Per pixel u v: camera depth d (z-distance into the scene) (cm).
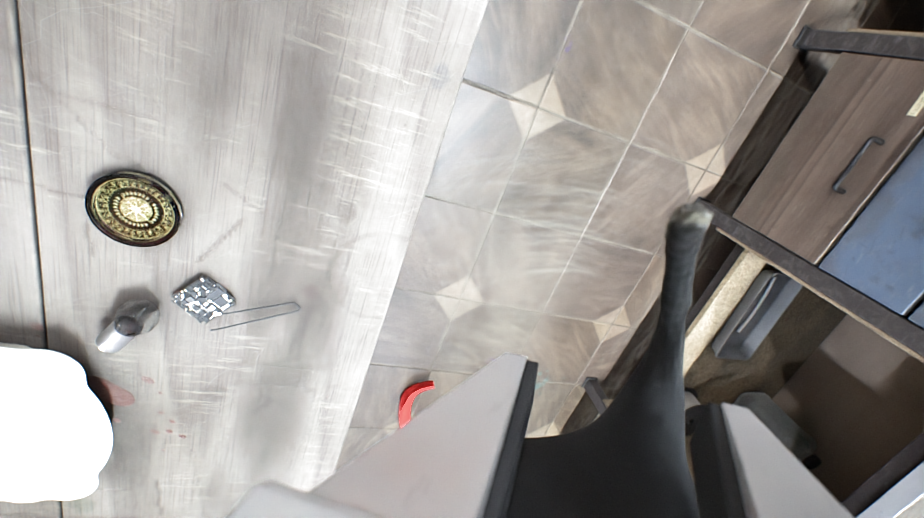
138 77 22.5
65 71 21.7
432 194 111.3
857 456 137.4
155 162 24.7
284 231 28.5
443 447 5.3
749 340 136.4
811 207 102.0
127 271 27.4
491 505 5.0
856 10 112.6
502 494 5.2
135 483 36.7
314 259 30.0
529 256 128.4
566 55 101.4
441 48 25.1
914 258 83.2
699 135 120.9
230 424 35.8
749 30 108.7
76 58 21.5
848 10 112.1
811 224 101.3
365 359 35.6
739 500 5.2
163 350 30.9
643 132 116.4
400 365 138.6
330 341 33.9
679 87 112.1
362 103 25.6
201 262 28.3
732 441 5.8
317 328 33.0
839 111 100.3
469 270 126.0
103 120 23.1
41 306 27.4
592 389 159.4
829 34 105.6
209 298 29.0
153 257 27.4
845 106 99.4
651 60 106.7
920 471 74.9
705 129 120.3
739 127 122.6
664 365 7.4
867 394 138.0
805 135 106.4
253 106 24.4
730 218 120.8
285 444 38.4
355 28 23.6
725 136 123.0
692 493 7.2
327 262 30.3
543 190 118.2
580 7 96.9
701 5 102.8
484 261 125.6
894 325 84.0
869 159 93.1
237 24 22.3
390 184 28.5
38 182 23.8
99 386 31.2
